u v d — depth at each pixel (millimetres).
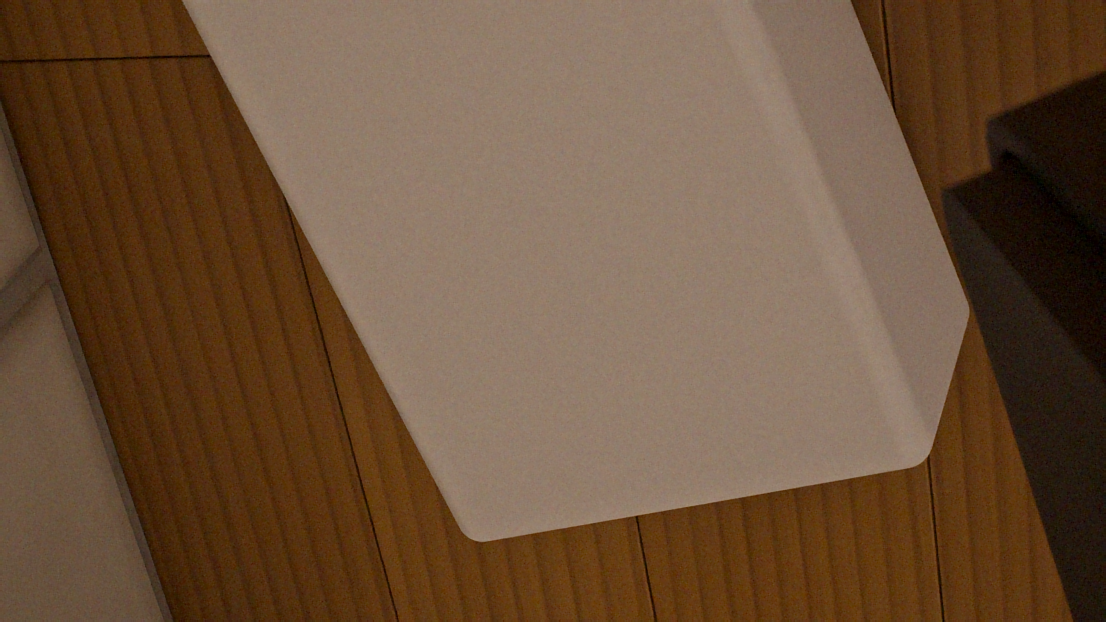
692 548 270
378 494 282
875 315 208
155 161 264
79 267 278
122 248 274
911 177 225
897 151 223
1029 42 218
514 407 227
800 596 268
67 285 280
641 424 222
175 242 270
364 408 275
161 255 272
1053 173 55
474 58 205
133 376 285
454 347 225
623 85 201
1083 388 51
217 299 273
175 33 253
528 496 233
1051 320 52
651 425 222
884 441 213
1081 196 53
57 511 278
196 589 304
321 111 214
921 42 222
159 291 276
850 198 207
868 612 266
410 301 224
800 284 207
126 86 259
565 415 225
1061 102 58
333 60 210
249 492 290
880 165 217
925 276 223
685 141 202
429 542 284
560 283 216
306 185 220
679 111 201
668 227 208
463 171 212
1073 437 55
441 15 204
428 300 223
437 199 215
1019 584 256
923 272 223
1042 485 63
